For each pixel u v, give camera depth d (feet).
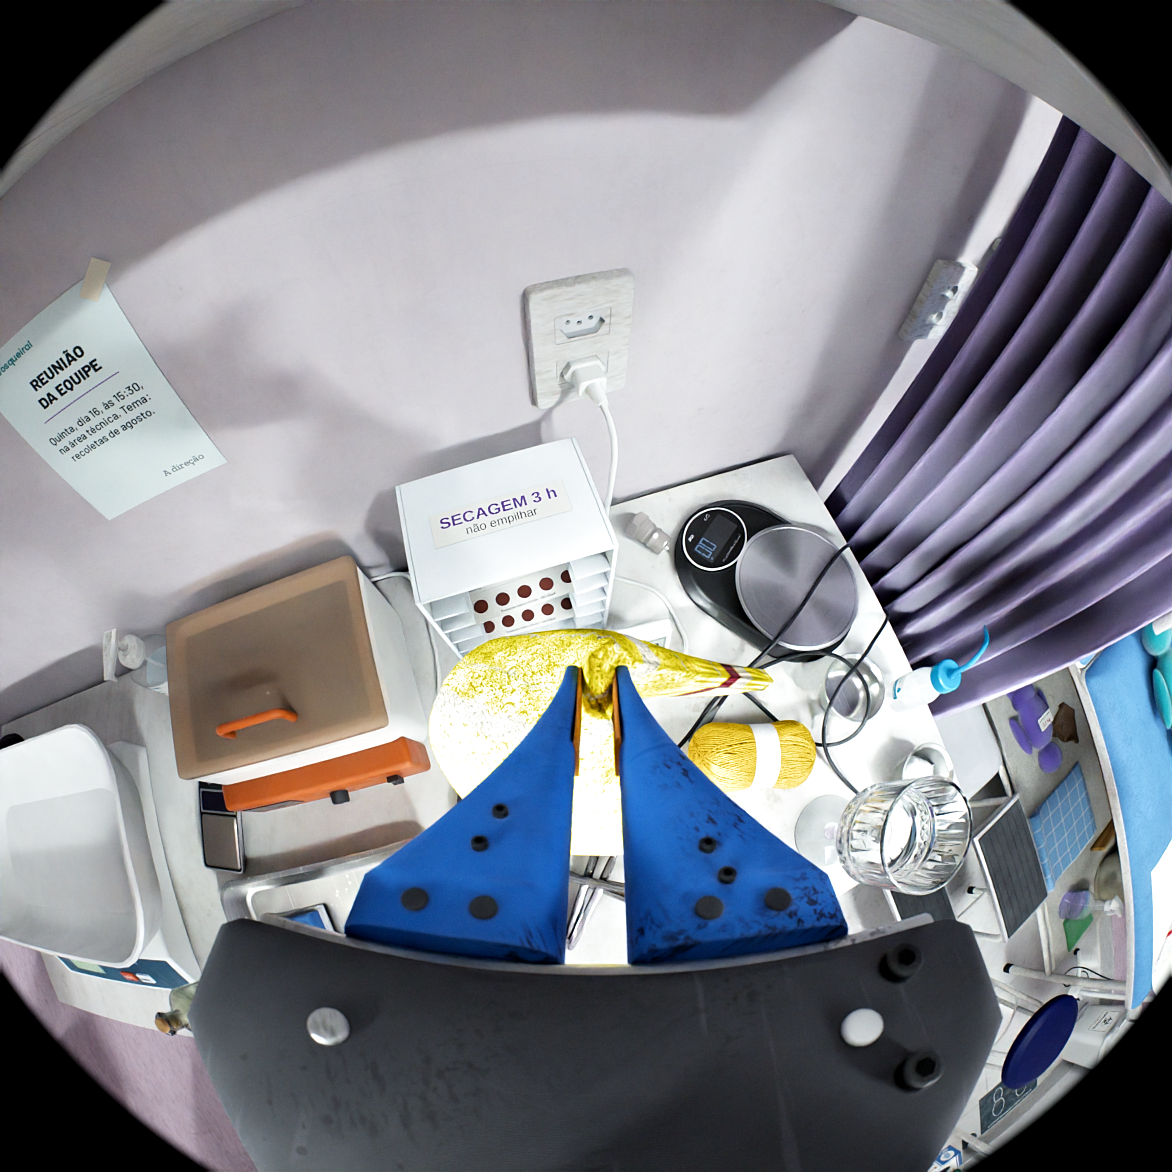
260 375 0.983
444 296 1.024
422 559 1.250
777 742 1.504
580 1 0.479
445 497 1.326
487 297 1.071
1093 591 1.063
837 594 1.843
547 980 0.169
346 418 1.225
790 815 1.597
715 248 1.131
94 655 1.539
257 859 1.459
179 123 0.400
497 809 0.282
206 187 0.545
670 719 1.748
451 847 0.254
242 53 0.350
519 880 0.235
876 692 1.681
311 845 1.508
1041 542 1.238
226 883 1.296
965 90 0.646
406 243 0.866
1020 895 2.587
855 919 3.672
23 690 1.424
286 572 1.703
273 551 1.567
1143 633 2.313
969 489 1.735
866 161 0.918
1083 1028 2.017
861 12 0.409
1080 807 3.109
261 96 0.448
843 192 1.015
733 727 1.555
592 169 0.845
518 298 1.105
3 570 0.894
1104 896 2.451
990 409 1.419
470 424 1.440
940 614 1.875
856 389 1.977
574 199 0.904
